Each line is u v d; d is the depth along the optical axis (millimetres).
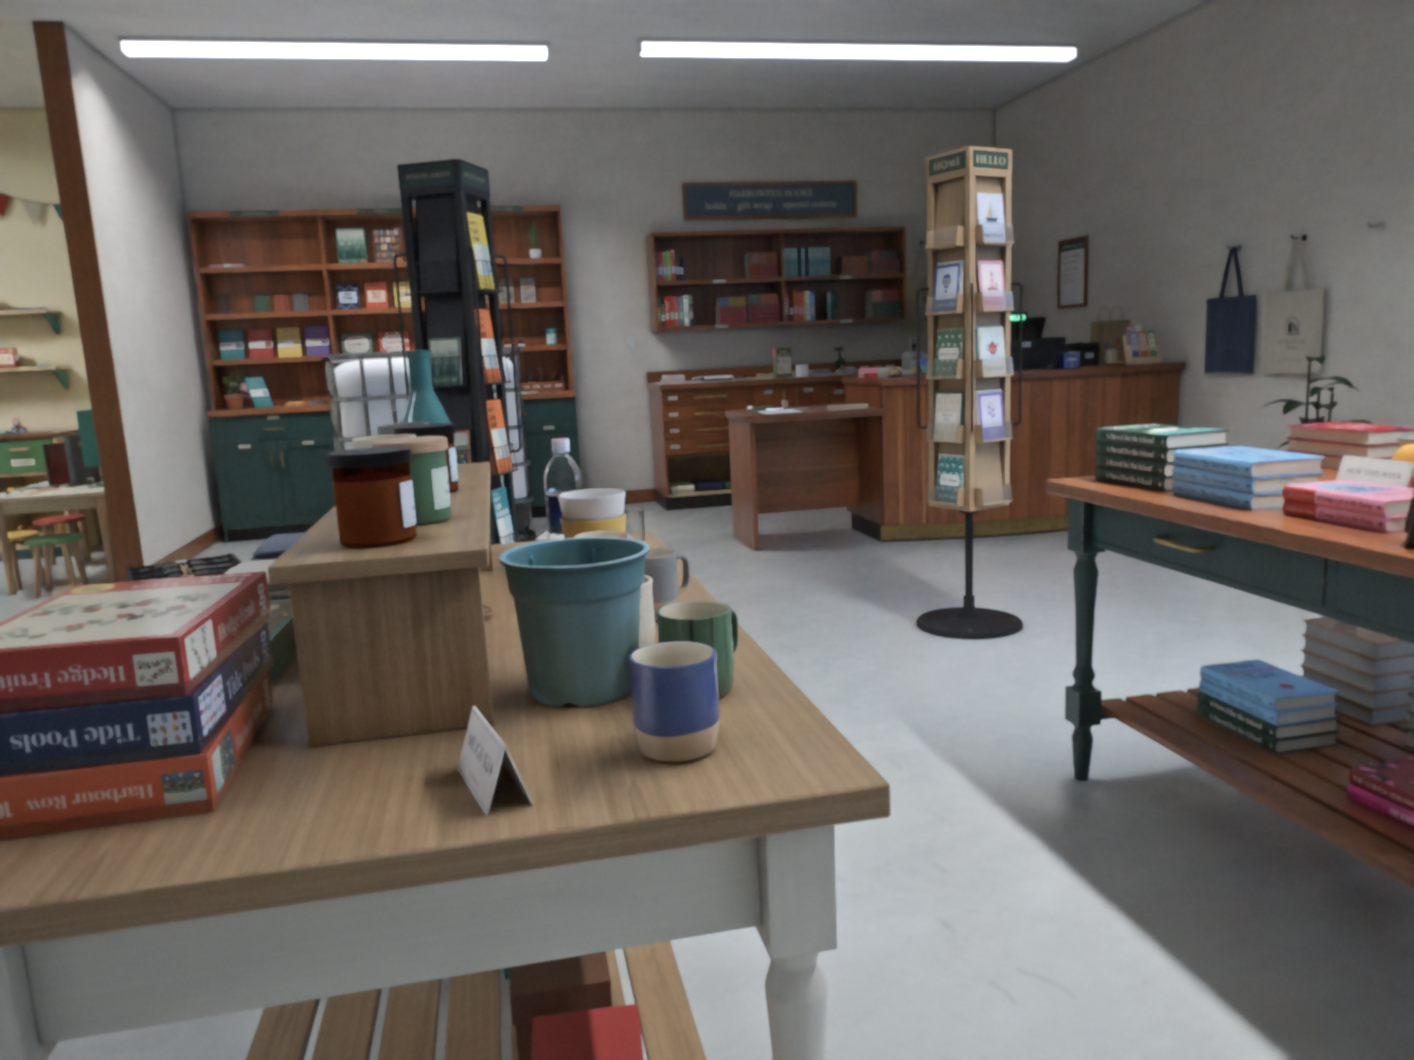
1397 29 4290
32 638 833
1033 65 6480
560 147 7041
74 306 6574
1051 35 5850
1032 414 5473
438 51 5417
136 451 5380
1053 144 6912
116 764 823
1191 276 5669
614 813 807
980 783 2507
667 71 6215
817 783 844
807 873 877
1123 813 2314
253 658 1012
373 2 4800
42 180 6420
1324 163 4716
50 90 4881
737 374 7547
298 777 908
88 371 5115
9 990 753
